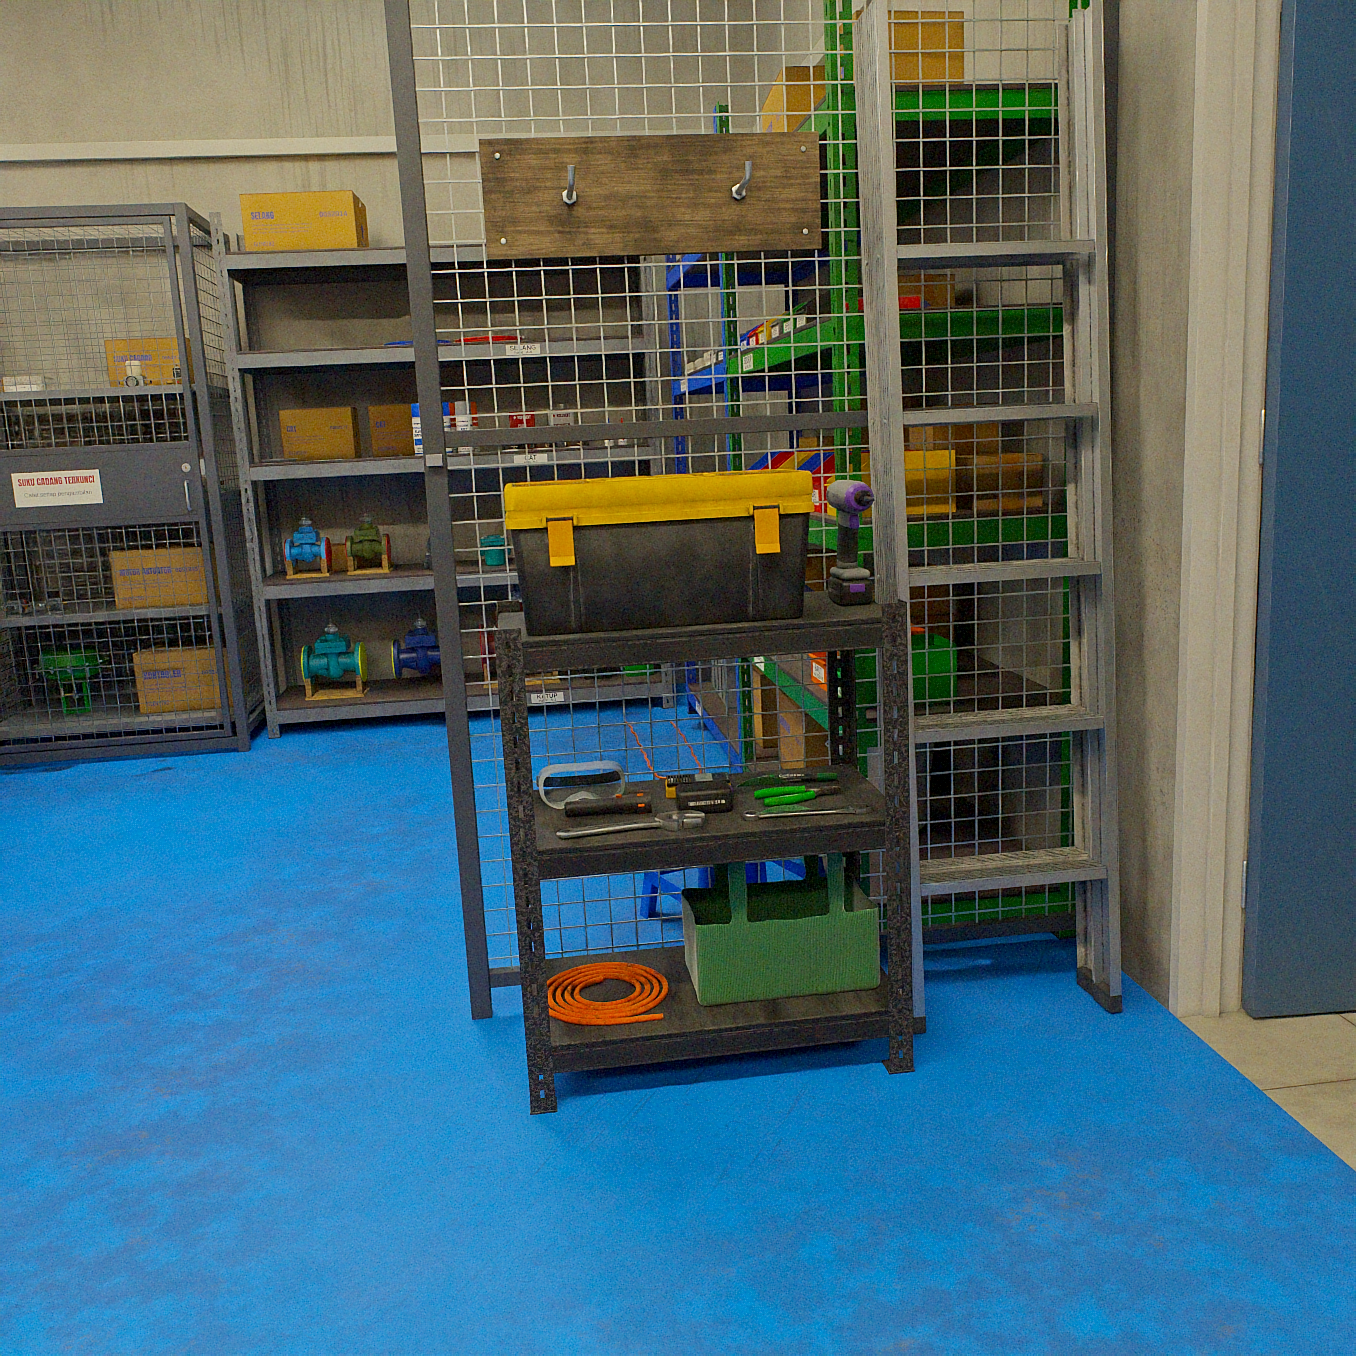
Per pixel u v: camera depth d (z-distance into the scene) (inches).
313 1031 94.47
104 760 185.16
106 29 190.99
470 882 92.98
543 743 181.88
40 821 154.70
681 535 76.34
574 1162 75.52
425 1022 95.02
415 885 125.11
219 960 108.81
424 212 84.04
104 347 199.17
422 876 127.65
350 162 198.83
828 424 90.35
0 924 120.15
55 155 191.84
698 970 84.29
